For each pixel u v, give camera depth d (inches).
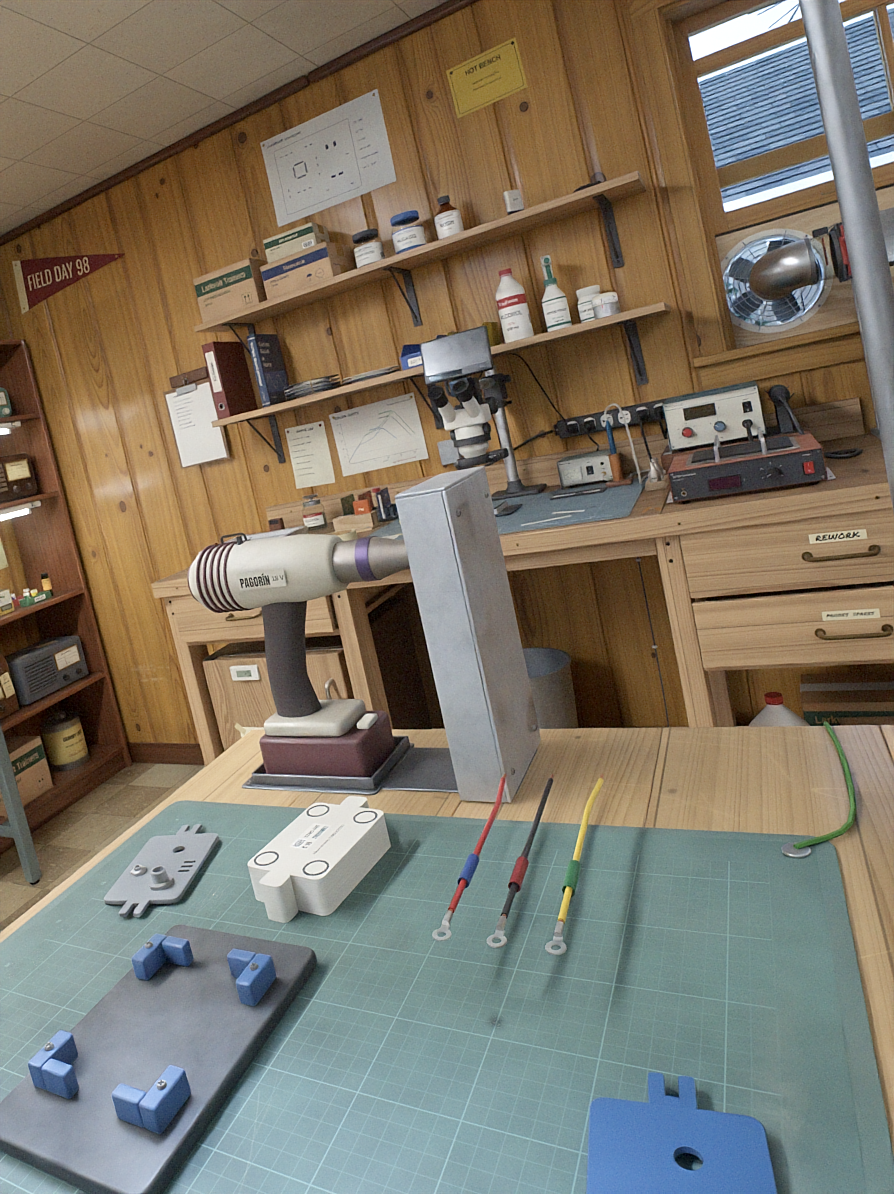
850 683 73.97
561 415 84.54
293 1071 15.15
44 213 121.47
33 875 98.90
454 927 18.30
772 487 57.48
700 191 78.92
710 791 21.37
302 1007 16.86
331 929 19.35
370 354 98.80
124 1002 17.80
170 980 18.22
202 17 77.76
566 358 86.71
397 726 88.34
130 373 119.63
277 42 86.27
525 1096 13.36
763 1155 11.11
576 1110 12.85
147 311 115.82
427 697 103.34
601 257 82.96
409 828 23.24
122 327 118.82
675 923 16.60
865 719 68.44
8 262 128.92
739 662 58.58
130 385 120.06
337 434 103.21
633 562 86.88
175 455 117.97
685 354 80.49
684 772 22.68
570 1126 12.59
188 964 18.57
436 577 23.23
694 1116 11.98
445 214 85.97
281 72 93.74
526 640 95.02
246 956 17.59
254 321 105.42
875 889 16.16
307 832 22.39
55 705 139.66
